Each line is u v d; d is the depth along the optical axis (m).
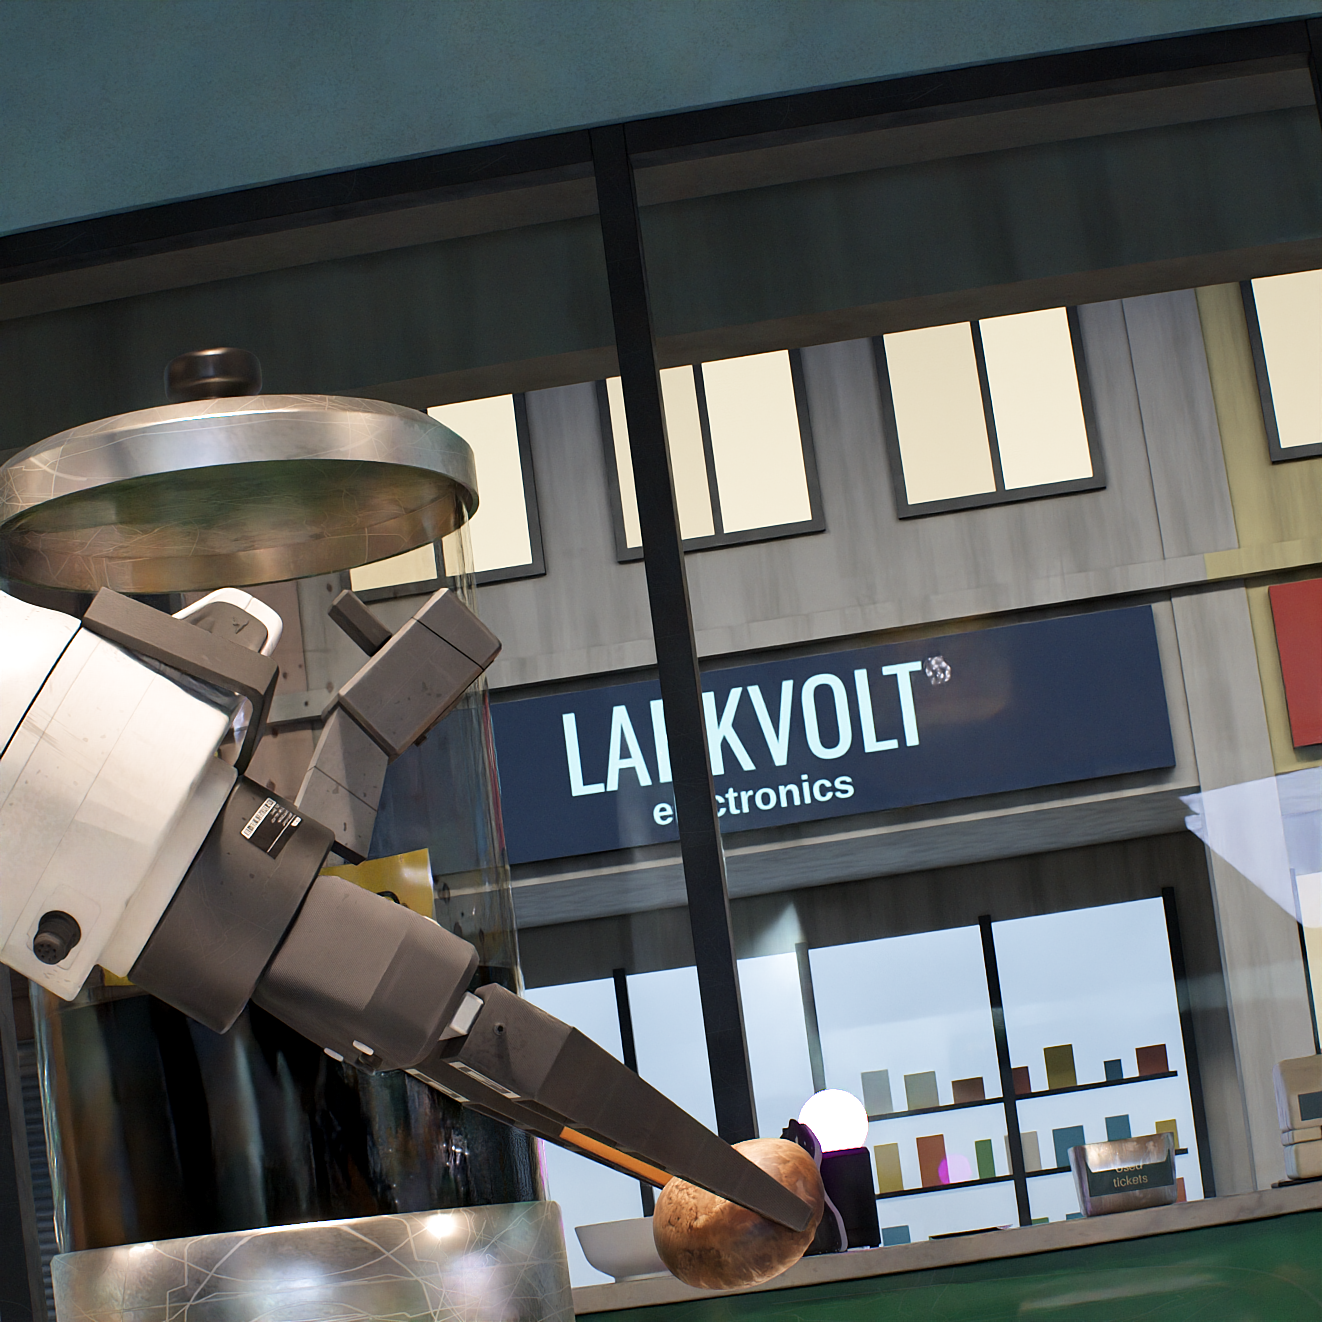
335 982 0.788
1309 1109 2.562
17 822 0.782
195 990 0.809
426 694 0.831
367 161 4.528
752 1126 4.250
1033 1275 2.540
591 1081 0.793
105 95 4.599
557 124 4.501
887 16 4.468
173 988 0.812
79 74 4.610
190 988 0.810
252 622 0.871
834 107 4.475
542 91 4.513
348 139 4.537
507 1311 0.977
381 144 4.529
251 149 4.554
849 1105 2.716
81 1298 0.979
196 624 0.857
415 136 4.525
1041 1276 2.539
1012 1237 2.522
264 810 0.817
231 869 0.803
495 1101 0.865
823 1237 2.577
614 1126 0.797
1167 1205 2.513
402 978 0.782
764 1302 2.563
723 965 4.291
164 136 4.575
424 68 4.541
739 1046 4.270
